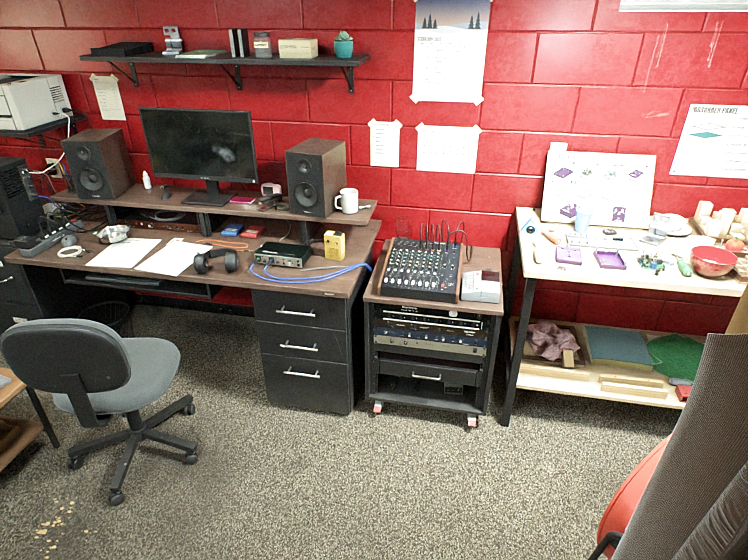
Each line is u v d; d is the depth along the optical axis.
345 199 2.212
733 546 0.363
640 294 2.515
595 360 2.319
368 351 2.189
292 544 1.838
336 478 2.083
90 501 1.998
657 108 2.084
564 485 2.046
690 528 0.471
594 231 2.158
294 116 2.418
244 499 2.001
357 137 2.407
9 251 2.395
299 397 2.359
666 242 2.061
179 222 2.464
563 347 2.393
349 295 1.981
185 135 2.265
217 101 2.459
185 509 1.964
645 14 1.931
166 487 2.052
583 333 2.534
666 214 2.163
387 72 2.230
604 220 2.194
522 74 2.123
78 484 2.067
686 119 2.080
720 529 0.428
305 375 2.218
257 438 2.272
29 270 2.337
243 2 2.206
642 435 2.270
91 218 2.622
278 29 2.232
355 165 2.480
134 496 2.017
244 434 2.293
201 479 2.084
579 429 2.303
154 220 2.488
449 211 2.501
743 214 2.057
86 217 2.500
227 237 2.409
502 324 2.717
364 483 2.061
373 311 2.099
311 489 2.038
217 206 2.337
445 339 2.091
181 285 2.240
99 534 1.877
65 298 2.569
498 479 2.073
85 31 2.418
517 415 2.381
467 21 2.065
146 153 2.687
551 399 2.472
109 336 1.603
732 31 1.902
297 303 2.078
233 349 2.833
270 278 2.066
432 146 2.354
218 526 1.901
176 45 2.306
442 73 2.184
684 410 0.472
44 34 2.468
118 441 2.152
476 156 2.336
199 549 1.824
